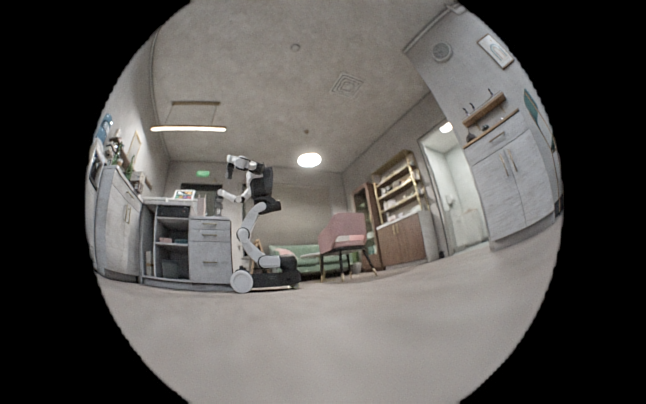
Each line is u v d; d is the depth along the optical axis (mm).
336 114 3470
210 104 2655
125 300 354
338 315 515
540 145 738
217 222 1933
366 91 2975
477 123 1387
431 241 2829
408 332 270
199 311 568
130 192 1236
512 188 874
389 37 1949
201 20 1199
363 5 1466
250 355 236
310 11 1551
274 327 426
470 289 400
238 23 1500
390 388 119
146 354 100
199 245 1768
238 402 95
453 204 4426
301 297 1078
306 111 3310
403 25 1711
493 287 316
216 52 1821
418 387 104
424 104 3083
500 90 977
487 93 1203
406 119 3523
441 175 4590
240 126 3368
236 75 2307
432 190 3037
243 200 2372
